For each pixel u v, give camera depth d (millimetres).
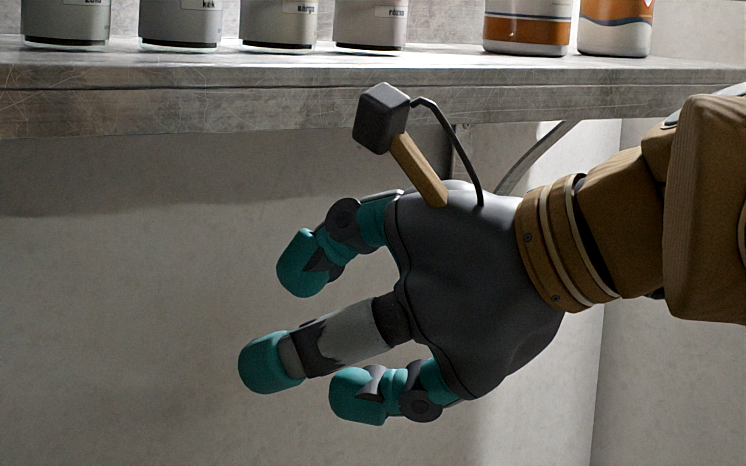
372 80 864
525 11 1082
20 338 977
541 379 1389
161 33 840
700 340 1377
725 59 1339
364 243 788
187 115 772
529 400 1381
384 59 926
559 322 739
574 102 1003
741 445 1357
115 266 1022
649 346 1413
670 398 1402
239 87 796
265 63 810
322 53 944
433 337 703
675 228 590
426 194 711
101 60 746
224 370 1108
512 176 1206
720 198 547
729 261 551
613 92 1032
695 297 563
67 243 992
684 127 586
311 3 902
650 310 1409
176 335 1070
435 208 714
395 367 1242
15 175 955
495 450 1357
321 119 840
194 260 1071
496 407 1348
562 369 1410
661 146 665
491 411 1344
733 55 1334
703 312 571
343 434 1211
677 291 573
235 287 1103
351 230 780
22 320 976
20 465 993
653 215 684
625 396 1434
